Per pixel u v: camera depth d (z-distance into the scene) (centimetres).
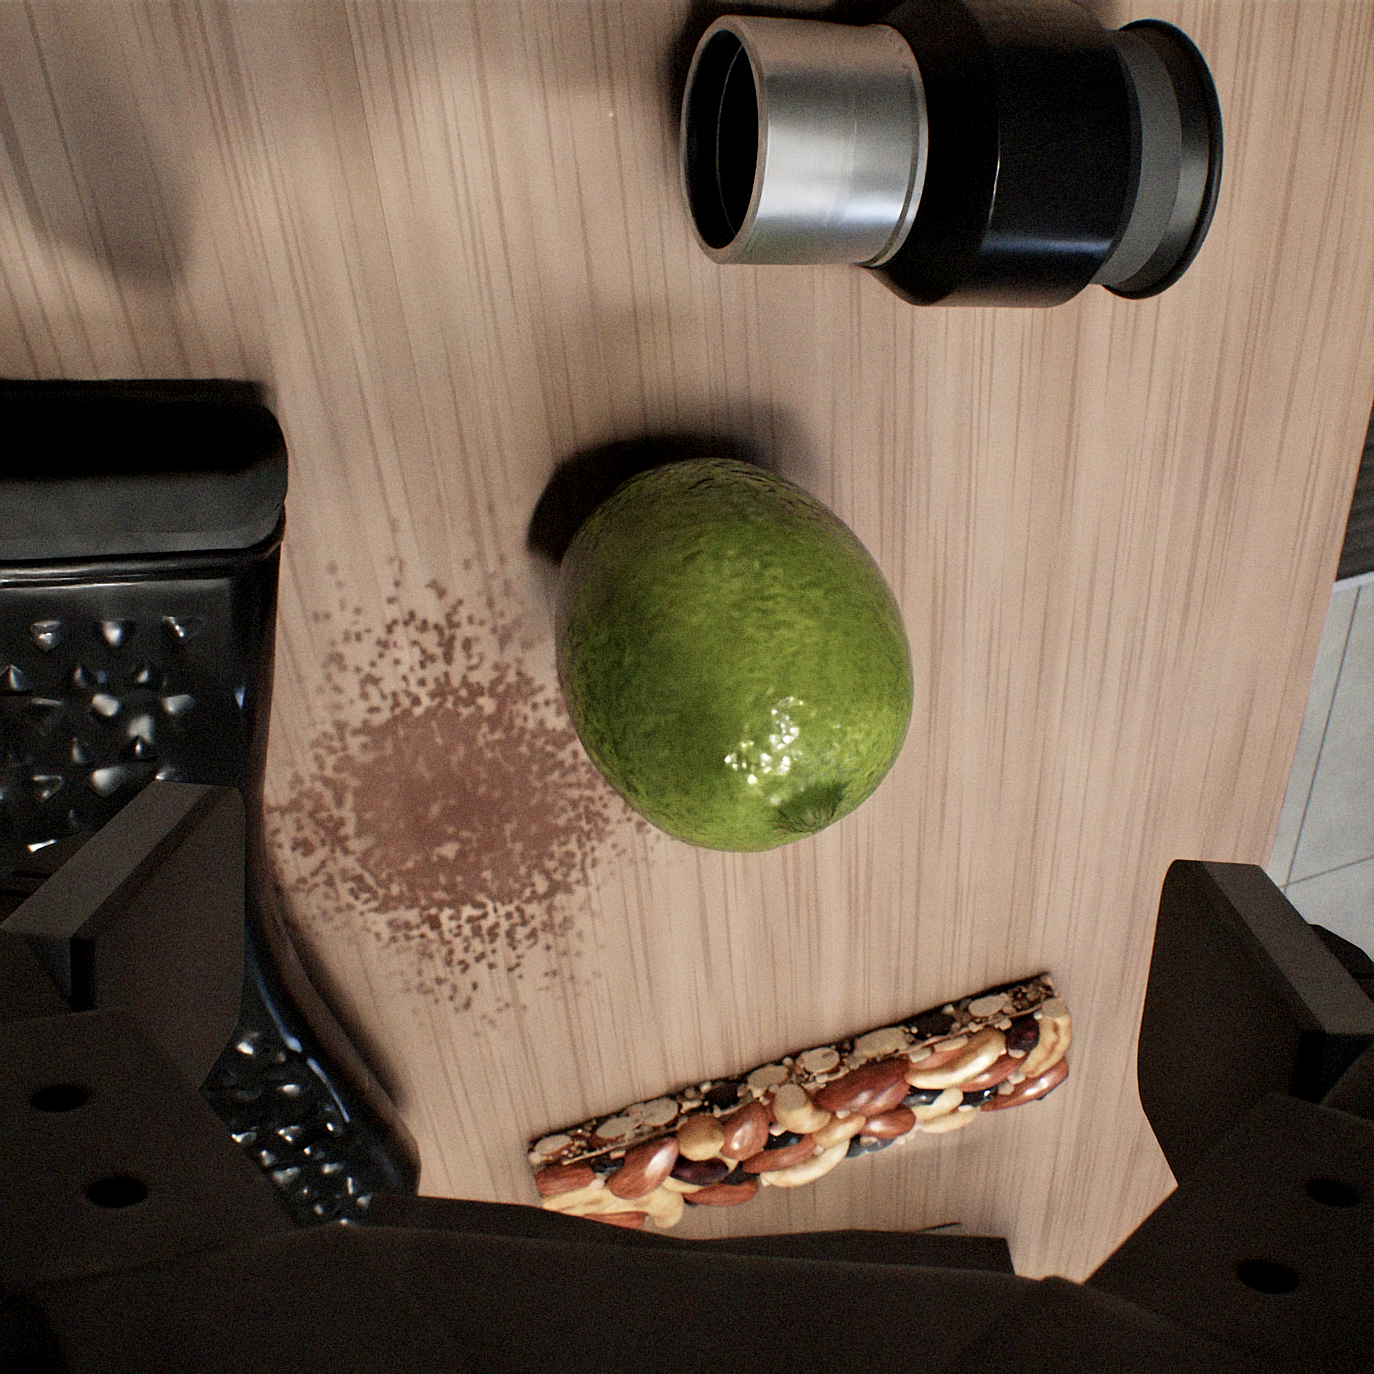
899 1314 7.8
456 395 26.5
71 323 23.9
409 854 32.4
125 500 23.0
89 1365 5.6
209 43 22.0
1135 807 38.1
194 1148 7.6
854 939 38.1
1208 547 33.5
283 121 23.0
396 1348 5.9
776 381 28.1
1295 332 30.7
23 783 25.4
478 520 28.1
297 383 25.6
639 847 34.2
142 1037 8.6
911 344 28.4
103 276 23.6
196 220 23.5
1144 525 32.6
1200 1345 6.2
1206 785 38.4
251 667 25.6
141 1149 7.5
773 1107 39.4
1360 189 29.0
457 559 28.5
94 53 21.7
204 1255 6.4
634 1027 37.8
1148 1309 6.5
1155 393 30.6
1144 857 39.4
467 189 24.4
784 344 27.7
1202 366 30.5
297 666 28.9
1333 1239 7.4
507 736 31.2
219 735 26.0
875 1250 8.5
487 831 32.6
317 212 24.0
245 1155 7.5
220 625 24.8
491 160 24.3
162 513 23.3
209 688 25.4
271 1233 6.9
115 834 13.1
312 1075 31.7
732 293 26.8
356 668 29.2
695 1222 43.7
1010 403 29.8
